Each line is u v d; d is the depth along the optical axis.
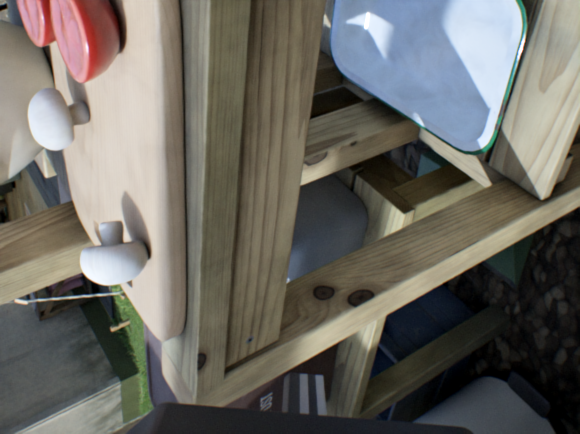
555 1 0.696
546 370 1.303
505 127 0.793
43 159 0.812
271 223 0.494
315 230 0.869
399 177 0.936
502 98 0.729
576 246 1.171
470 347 1.293
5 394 3.845
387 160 0.969
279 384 1.020
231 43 0.366
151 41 0.378
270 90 0.420
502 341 1.385
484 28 0.779
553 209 0.793
